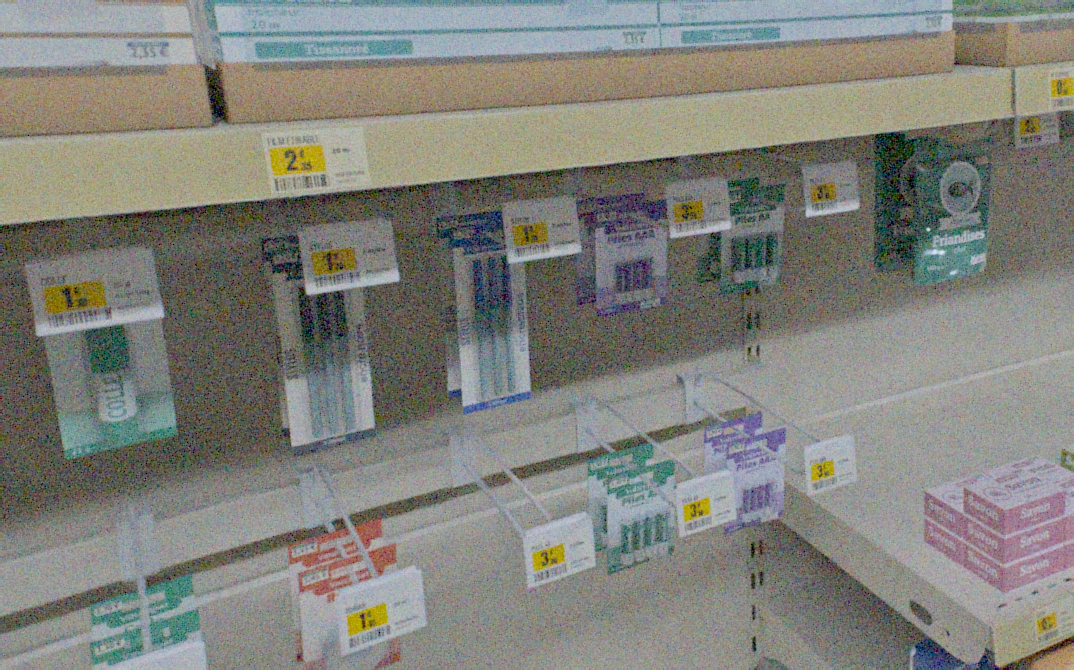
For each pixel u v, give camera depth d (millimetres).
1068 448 1364
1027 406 1668
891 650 1431
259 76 685
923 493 1390
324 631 1001
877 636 1460
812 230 1465
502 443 1222
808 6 896
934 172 1243
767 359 1470
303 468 1123
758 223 1165
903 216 1320
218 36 686
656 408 1324
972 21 1075
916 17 958
